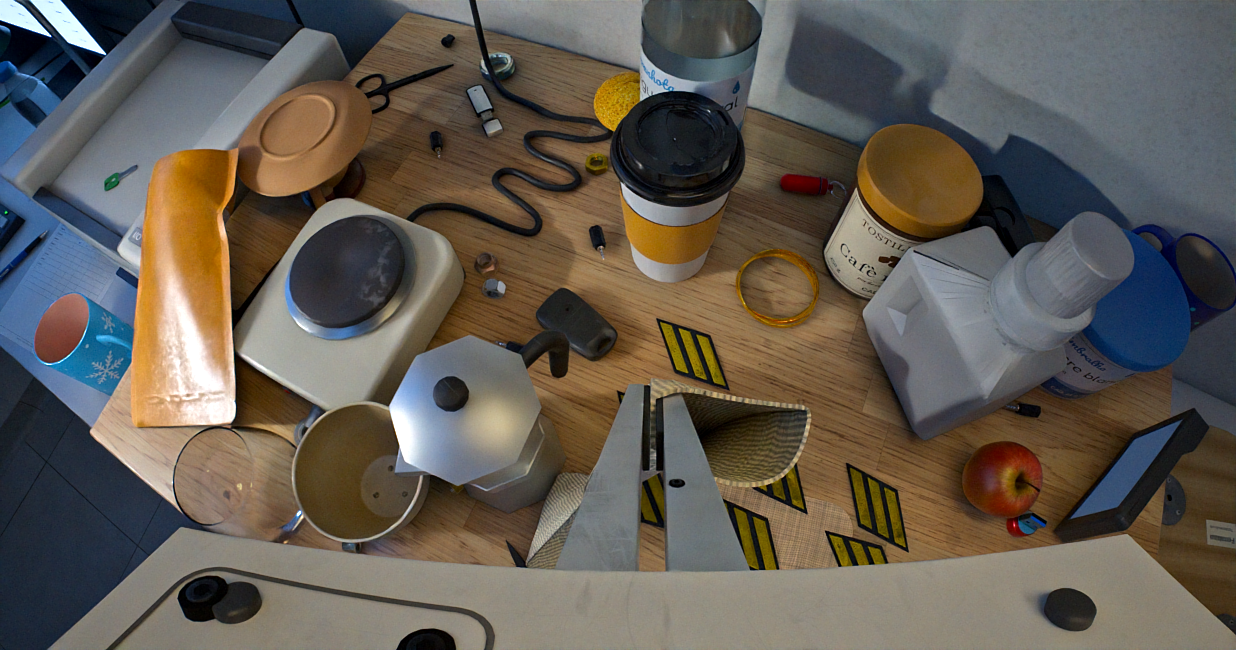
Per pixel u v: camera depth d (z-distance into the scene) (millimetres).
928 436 447
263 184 483
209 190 465
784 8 515
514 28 675
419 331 476
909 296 432
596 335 500
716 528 117
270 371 444
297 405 484
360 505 441
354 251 475
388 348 453
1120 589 60
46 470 1281
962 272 382
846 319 525
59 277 727
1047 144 505
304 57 616
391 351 453
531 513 452
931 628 59
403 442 328
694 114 424
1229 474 583
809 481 465
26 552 1183
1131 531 438
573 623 62
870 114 578
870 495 457
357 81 650
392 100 635
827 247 535
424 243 494
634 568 105
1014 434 479
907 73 517
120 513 1248
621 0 581
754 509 454
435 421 325
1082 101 449
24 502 1239
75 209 565
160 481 448
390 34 685
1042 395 494
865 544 440
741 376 502
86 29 727
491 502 438
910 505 455
